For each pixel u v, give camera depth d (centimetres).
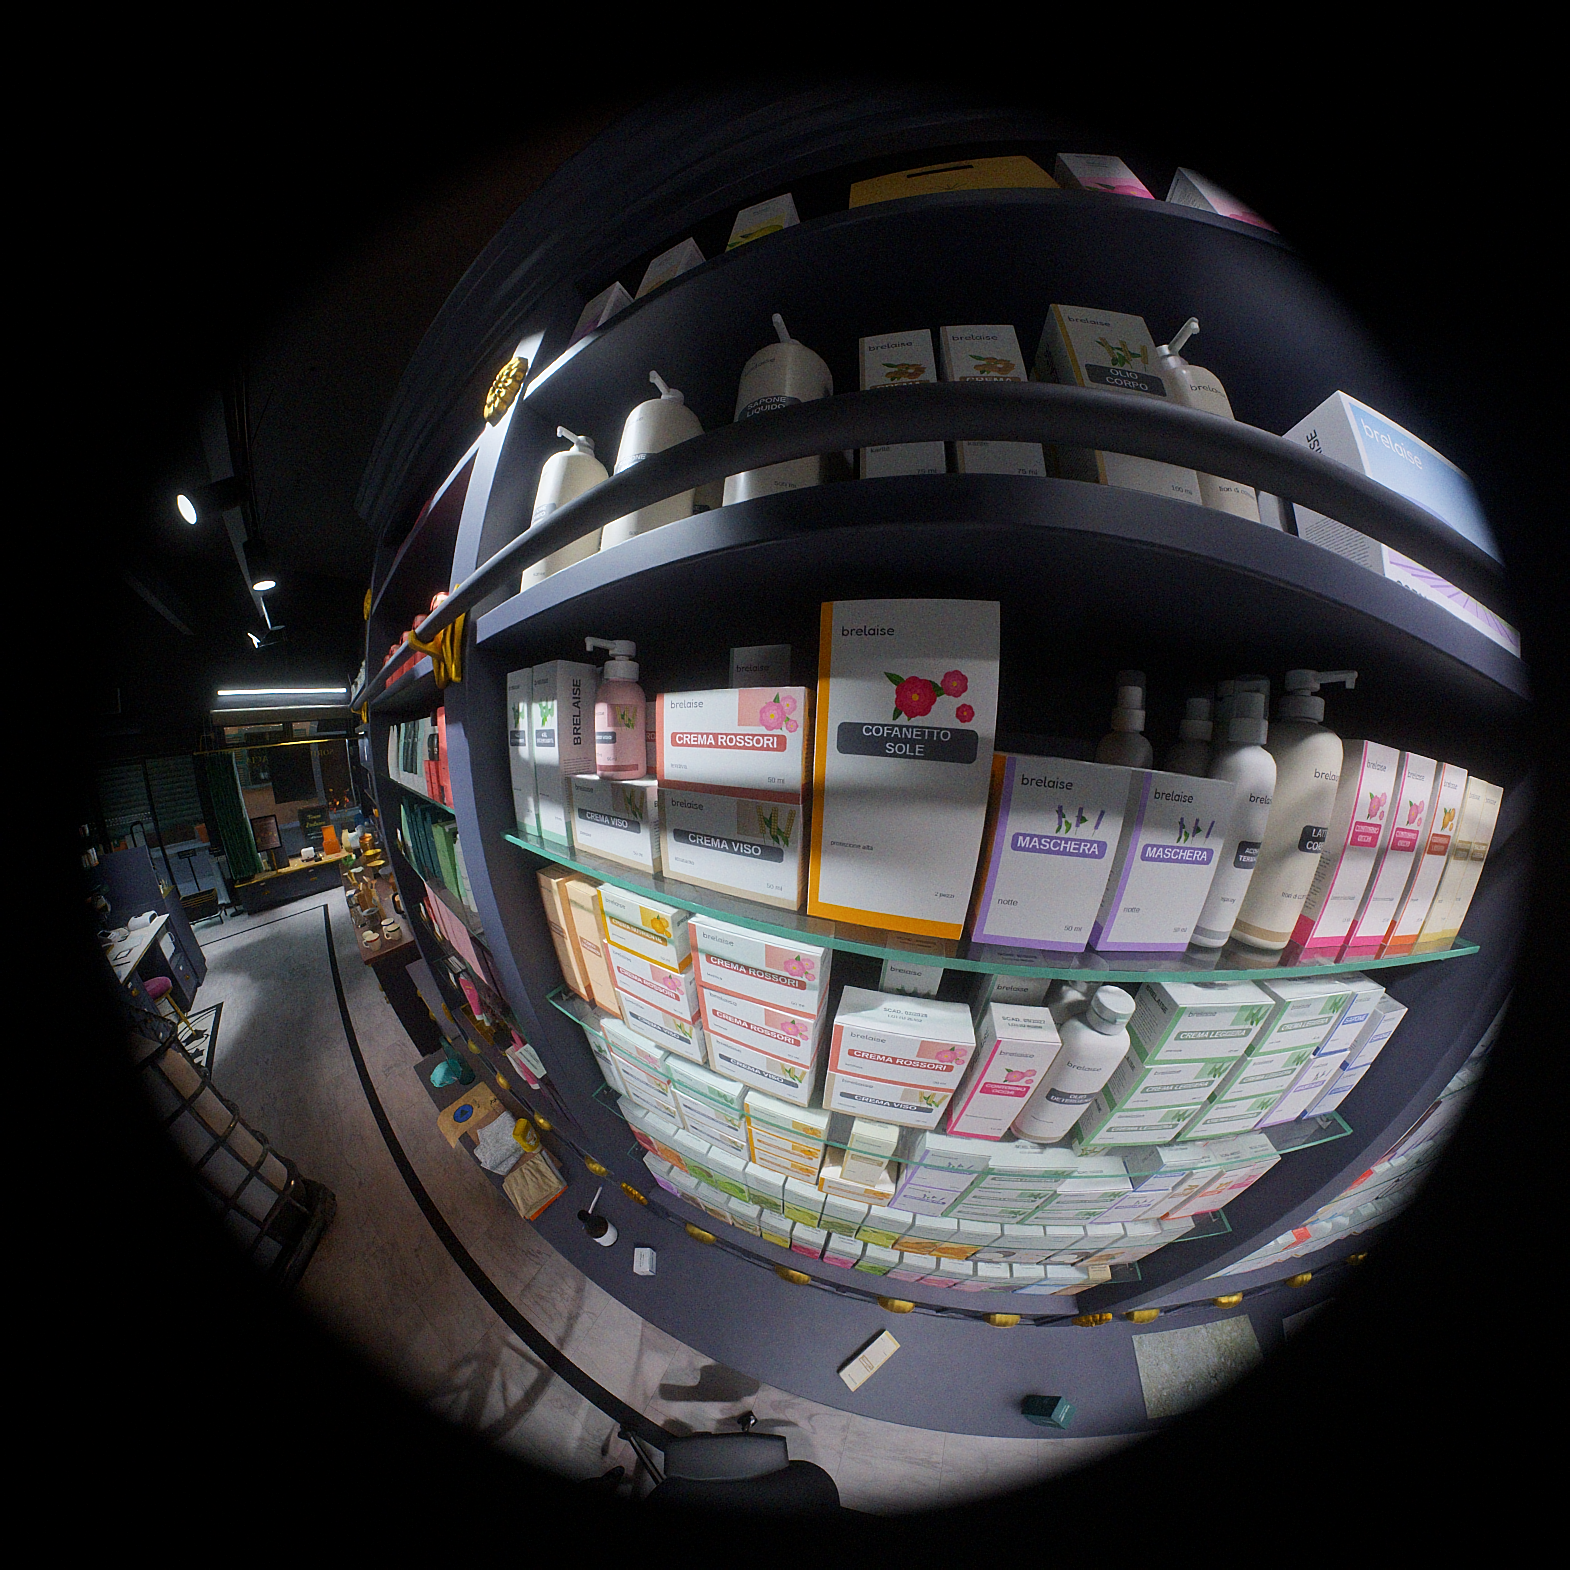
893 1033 20.9
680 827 21.9
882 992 25.4
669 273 12.3
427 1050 109.1
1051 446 12.8
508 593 25.7
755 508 12.9
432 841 51.3
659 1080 33.3
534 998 31.9
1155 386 6.5
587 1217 36.7
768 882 20.2
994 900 15.8
